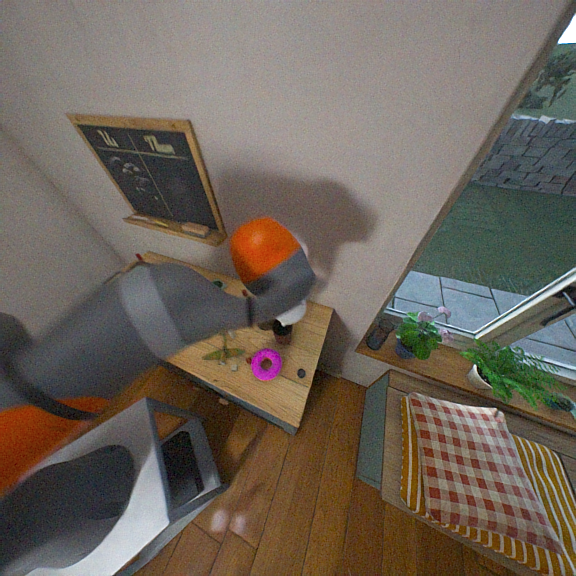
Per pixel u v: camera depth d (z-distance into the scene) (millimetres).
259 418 1243
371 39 296
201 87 429
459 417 729
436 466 663
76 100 578
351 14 287
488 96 291
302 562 877
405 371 980
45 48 501
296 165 469
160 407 823
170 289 238
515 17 242
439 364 959
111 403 1317
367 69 318
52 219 1031
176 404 1305
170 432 1204
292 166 474
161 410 842
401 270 568
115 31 416
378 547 900
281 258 306
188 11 351
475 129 320
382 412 942
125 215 947
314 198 511
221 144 504
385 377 1037
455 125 325
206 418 1249
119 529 537
